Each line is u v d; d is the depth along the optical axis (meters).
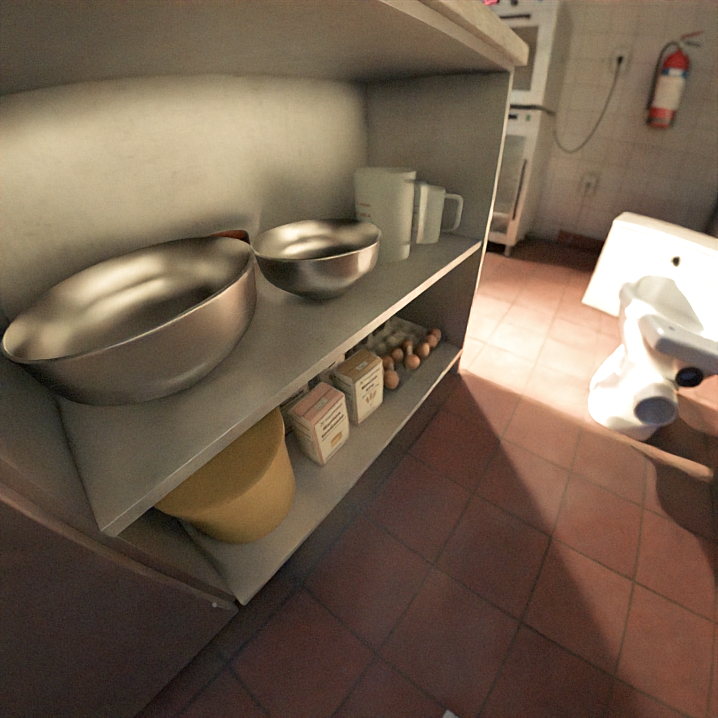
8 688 0.145
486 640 0.450
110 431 0.285
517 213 1.611
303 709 0.380
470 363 1.045
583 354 1.057
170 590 0.282
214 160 0.472
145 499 0.232
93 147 0.327
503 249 1.926
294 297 0.497
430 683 0.406
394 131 0.680
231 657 0.436
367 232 0.509
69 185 0.324
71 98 0.280
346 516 0.652
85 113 0.301
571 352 1.069
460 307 0.849
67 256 0.357
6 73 0.178
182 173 0.441
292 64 0.414
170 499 0.374
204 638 0.374
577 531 0.585
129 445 0.272
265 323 0.438
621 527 0.575
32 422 0.219
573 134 1.612
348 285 0.437
